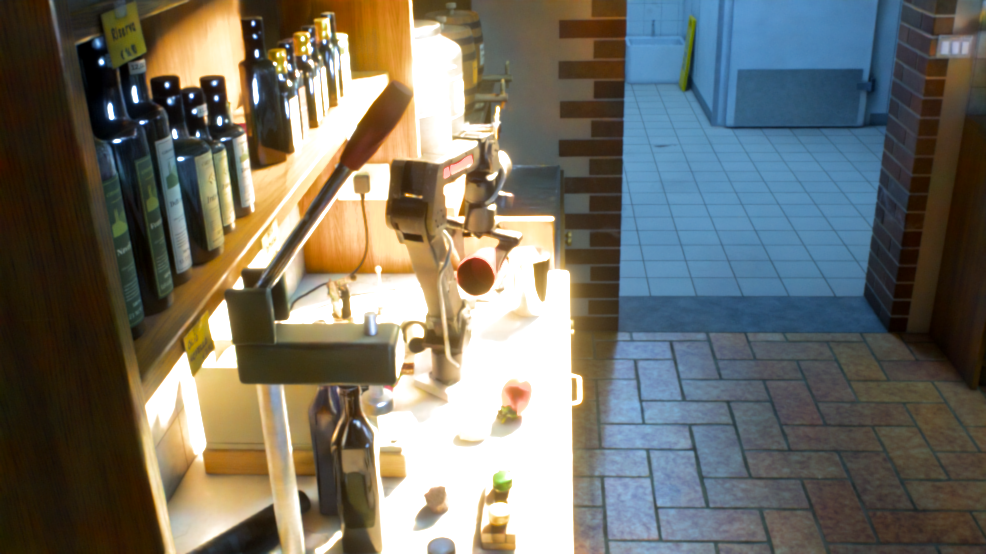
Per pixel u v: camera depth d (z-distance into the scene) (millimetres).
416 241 1573
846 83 6607
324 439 1384
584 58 3509
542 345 1925
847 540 2722
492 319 2038
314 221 1018
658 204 5365
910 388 3478
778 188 5568
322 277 2266
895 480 2974
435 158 1584
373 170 2161
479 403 1727
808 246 4745
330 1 2023
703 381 3564
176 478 1511
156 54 1431
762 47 6546
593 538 2763
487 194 1782
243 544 1349
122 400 797
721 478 3014
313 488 1505
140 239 940
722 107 6802
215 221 1097
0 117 703
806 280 4373
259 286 1052
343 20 2038
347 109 1759
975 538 2711
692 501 2908
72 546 865
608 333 3940
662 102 7554
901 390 3467
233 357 1494
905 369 3605
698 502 2902
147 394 862
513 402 1653
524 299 2021
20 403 805
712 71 6832
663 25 8438
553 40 3489
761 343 3826
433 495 1429
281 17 2043
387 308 2101
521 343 1935
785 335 3888
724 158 6134
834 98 6654
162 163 985
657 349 3803
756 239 4847
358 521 1334
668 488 2971
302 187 1384
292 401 1484
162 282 971
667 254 4694
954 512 2821
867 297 4144
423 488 1498
